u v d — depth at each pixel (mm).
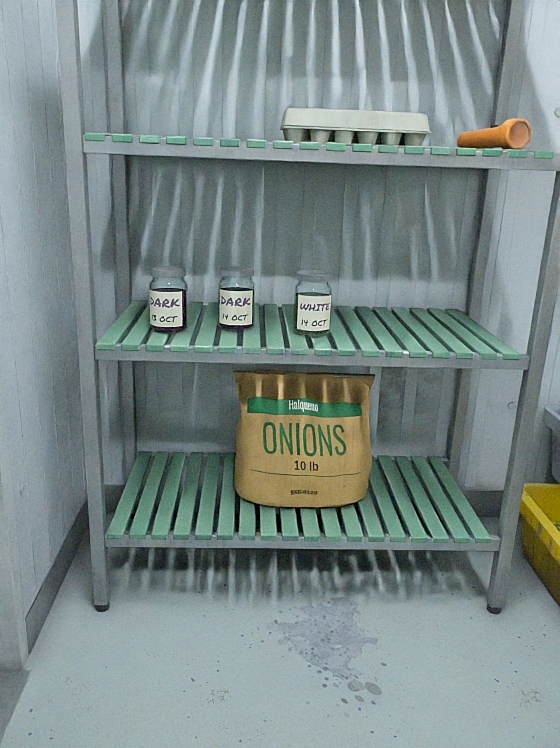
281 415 1451
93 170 1552
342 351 1271
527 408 1322
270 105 1521
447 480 1672
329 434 1462
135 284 1642
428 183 1590
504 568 1441
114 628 1389
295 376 1499
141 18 1455
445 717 1198
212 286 1651
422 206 1608
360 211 1606
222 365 1716
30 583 1310
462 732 1168
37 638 1354
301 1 1457
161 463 1704
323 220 1609
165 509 1482
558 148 1577
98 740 1125
